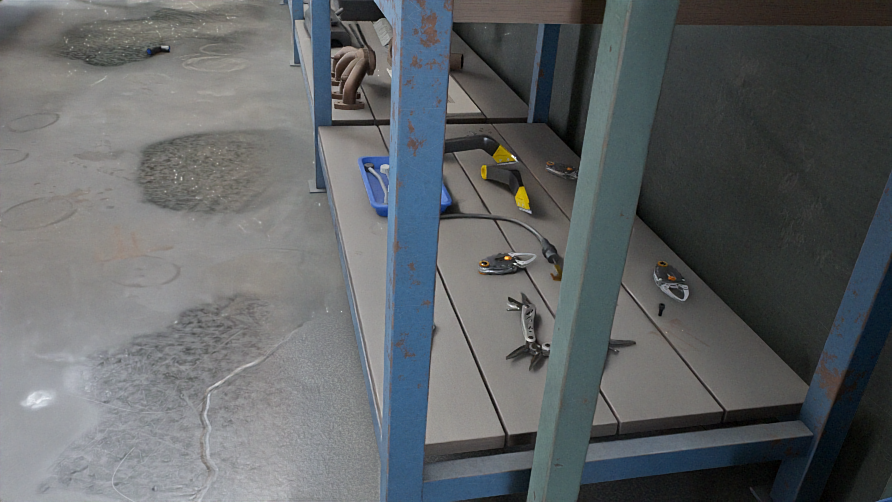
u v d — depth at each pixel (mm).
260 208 1833
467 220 1445
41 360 1272
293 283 1536
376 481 1077
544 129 1947
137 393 1213
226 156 2109
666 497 1087
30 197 1806
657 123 1535
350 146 1753
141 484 1048
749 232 1258
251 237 1699
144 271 1542
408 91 636
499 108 2081
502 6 629
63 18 3398
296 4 2874
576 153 1949
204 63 2919
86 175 1937
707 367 1073
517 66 2372
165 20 3504
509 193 1571
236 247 1654
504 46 2490
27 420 1145
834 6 699
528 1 632
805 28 1107
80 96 2477
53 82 2586
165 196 1858
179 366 1279
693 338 1136
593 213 603
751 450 983
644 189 1603
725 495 1098
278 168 2058
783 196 1171
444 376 1016
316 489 1058
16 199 1792
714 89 1335
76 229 1681
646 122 573
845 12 705
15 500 1013
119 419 1158
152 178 1947
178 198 1853
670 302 1224
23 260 1551
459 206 1499
